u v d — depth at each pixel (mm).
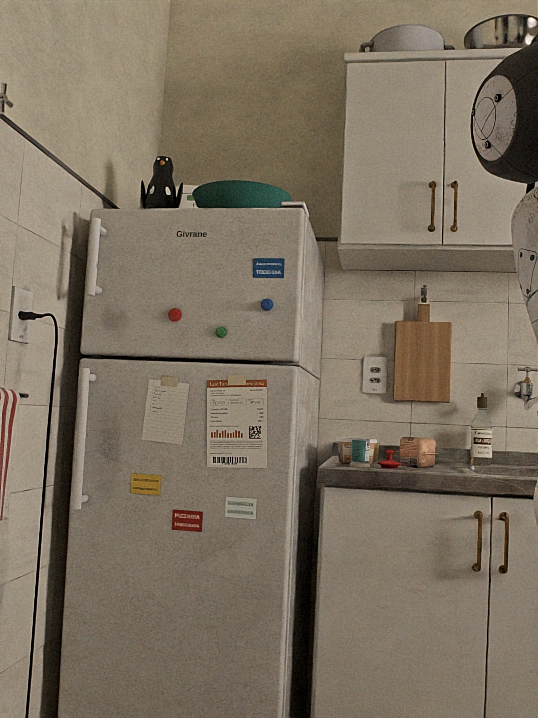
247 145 2346
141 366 1665
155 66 2317
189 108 2395
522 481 1605
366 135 1960
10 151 1439
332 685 1653
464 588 1623
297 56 2346
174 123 2399
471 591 1620
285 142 2324
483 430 2049
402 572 1651
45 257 1611
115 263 1701
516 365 2131
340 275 2251
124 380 1669
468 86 1924
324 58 2329
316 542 2184
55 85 1622
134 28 2111
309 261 1789
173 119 2401
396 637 1639
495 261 2023
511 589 1605
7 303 1452
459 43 2255
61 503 1735
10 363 1473
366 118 1965
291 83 2340
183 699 1573
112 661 1610
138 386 1661
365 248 1952
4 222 1428
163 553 1613
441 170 1915
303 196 2296
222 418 1618
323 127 2307
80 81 1755
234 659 1563
